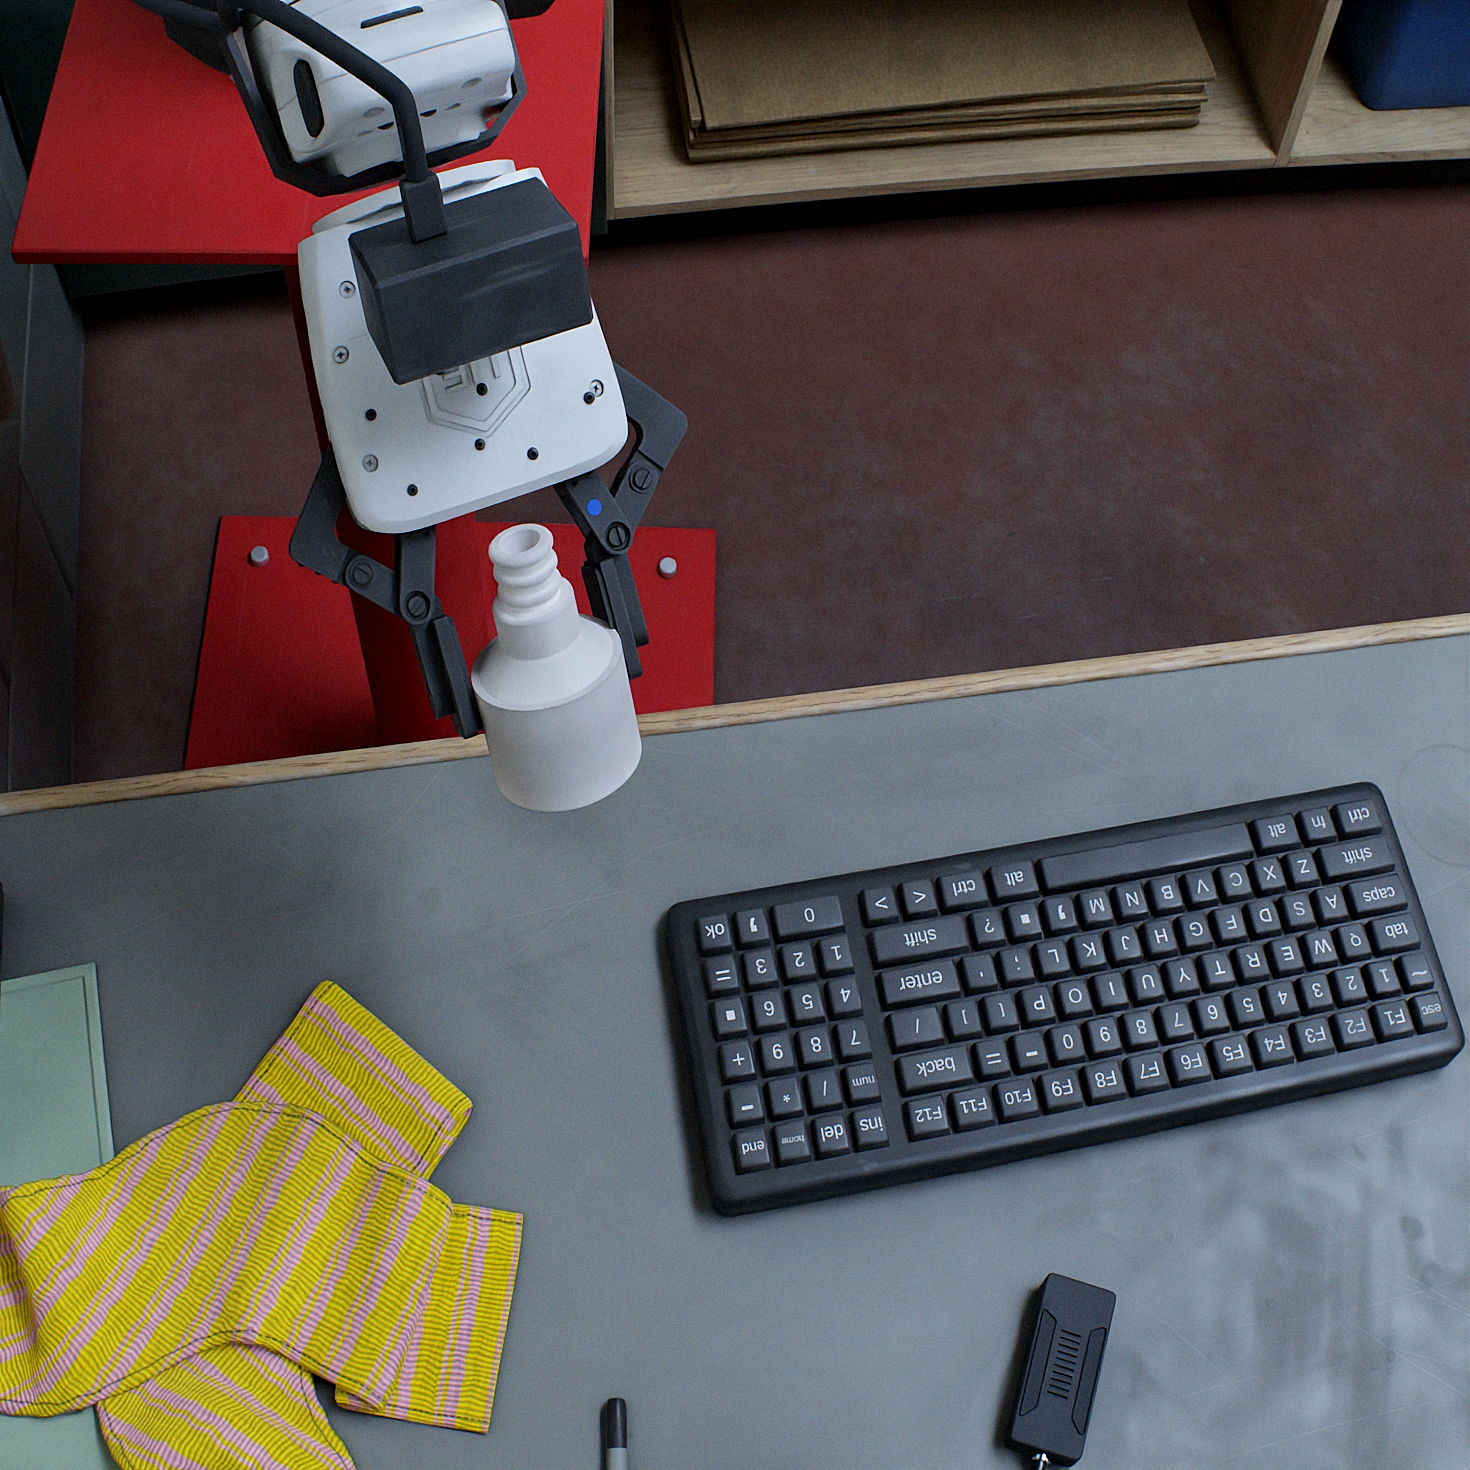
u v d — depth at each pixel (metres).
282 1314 0.828
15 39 1.811
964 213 2.334
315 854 0.936
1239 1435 0.833
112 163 1.135
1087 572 2.124
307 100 0.633
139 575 2.073
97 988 0.901
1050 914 0.915
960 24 2.229
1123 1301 0.858
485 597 2.064
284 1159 0.855
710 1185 0.865
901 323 2.262
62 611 1.991
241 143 1.145
